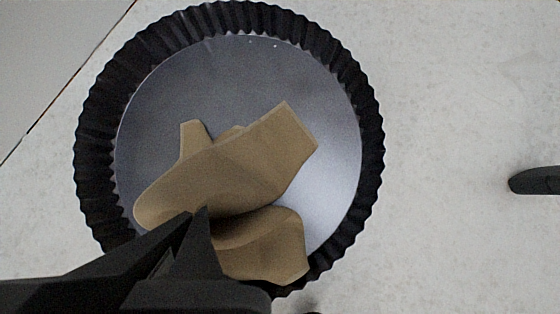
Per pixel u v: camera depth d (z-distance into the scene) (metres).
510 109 0.226
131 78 0.232
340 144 0.225
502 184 0.217
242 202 0.157
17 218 0.228
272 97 0.234
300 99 0.233
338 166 0.223
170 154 0.230
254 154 0.223
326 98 0.232
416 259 0.211
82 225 0.225
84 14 0.223
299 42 0.236
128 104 0.239
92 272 0.068
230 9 0.219
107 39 0.250
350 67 0.209
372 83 0.234
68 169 0.233
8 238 0.226
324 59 0.230
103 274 0.067
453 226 0.214
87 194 0.201
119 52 0.210
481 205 0.215
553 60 0.230
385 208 0.218
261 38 0.242
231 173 0.168
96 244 0.222
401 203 0.218
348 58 0.206
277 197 0.204
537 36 0.234
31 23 0.195
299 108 0.231
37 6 0.193
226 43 0.243
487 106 0.227
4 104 0.211
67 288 0.052
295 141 0.222
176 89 0.238
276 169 0.219
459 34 0.237
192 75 0.240
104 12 0.236
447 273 0.209
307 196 0.220
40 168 0.234
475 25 0.238
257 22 0.229
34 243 0.224
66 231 0.225
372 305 0.207
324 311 0.208
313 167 0.223
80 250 0.222
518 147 0.221
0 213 0.229
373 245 0.214
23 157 0.236
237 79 0.238
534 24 0.236
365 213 0.191
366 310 0.207
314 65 0.237
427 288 0.208
